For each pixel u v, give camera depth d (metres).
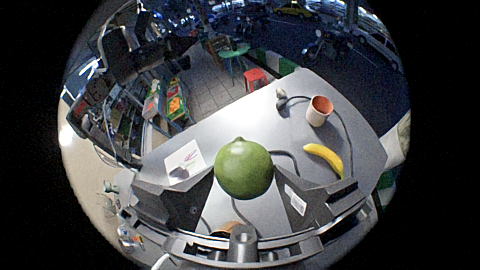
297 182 0.066
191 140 0.429
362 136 0.233
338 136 0.278
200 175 0.088
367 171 0.163
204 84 2.519
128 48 0.114
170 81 2.122
